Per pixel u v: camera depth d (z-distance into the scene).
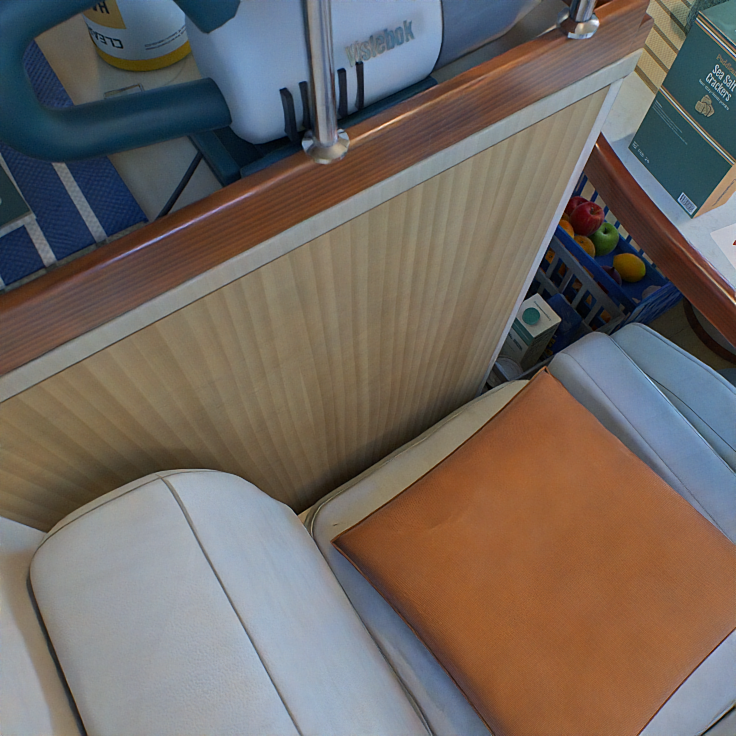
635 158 0.670
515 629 0.630
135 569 0.380
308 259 0.408
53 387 0.362
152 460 0.515
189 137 0.392
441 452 0.821
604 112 0.481
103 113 0.319
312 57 0.283
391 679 0.577
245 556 0.416
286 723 0.355
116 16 0.389
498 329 0.786
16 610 0.383
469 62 0.432
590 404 0.853
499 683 0.612
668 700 0.646
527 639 0.622
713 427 0.851
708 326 1.340
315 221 0.379
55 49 0.435
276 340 0.472
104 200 0.365
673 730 0.692
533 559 0.669
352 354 0.579
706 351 1.365
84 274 0.307
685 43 0.556
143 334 0.371
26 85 0.282
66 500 0.484
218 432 0.546
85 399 0.390
